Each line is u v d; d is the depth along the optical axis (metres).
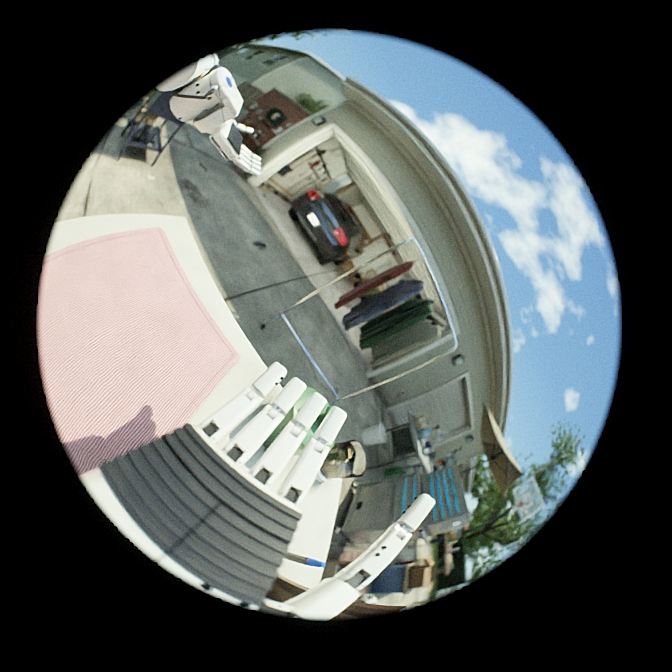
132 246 0.139
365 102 1.543
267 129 2.242
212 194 1.505
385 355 1.426
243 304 1.413
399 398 3.801
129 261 0.134
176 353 0.181
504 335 2.404
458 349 3.157
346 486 1.314
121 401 0.085
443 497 0.753
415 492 0.930
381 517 0.816
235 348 0.291
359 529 0.751
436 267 2.741
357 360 3.677
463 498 0.620
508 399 2.680
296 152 2.520
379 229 9.467
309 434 0.217
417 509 0.063
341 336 3.446
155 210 0.734
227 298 1.268
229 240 1.558
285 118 2.086
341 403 2.147
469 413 3.655
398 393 3.763
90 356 0.062
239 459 0.071
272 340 1.563
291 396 0.123
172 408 0.143
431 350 3.281
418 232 2.610
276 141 2.365
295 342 1.898
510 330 2.243
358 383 3.065
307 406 0.122
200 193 1.298
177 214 0.958
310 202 3.588
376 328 1.471
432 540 2.006
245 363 0.297
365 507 0.998
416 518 0.057
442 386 3.464
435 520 0.575
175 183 0.948
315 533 0.178
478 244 2.067
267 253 2.232
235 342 0.297
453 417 3.999
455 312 2.951
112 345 0.095
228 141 0.178
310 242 5.102
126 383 0.099
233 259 1.515
